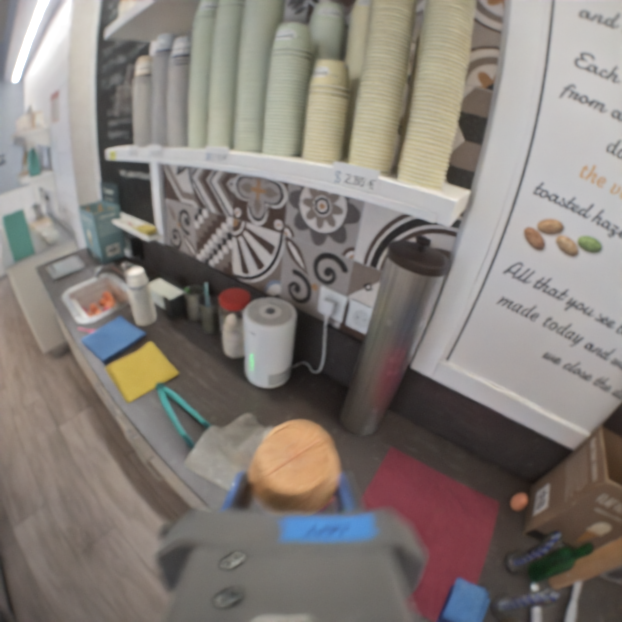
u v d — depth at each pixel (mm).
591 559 287
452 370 639
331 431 752
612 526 309
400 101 334
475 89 376
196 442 675
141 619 729
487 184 432
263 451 131
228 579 74
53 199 1907
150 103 607
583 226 358
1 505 887
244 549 89
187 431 697
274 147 451
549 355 488
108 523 1074
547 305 458
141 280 931
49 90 1204
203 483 589
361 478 643
